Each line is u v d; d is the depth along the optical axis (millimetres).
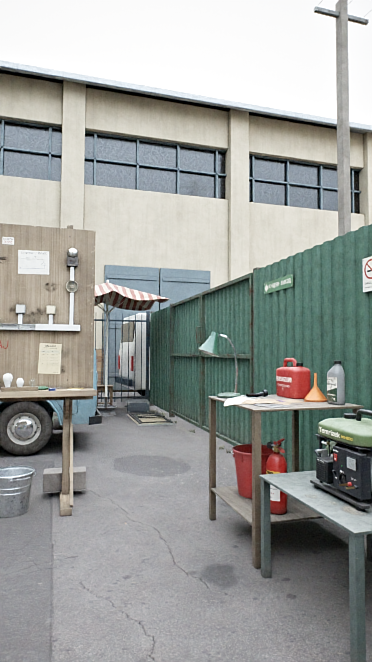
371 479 1673
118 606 1834
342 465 1741
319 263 3156
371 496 1814
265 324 3963
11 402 4646
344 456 1731
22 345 3087
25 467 3059
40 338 3122
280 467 2337
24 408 4453
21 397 2814
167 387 7265
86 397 3191
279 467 2336
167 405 7249
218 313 5271
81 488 3240
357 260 2767
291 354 3486
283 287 3615
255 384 4094
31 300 3118
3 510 2808
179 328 6877
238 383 4637
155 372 8149
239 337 4657
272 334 3831
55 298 3164
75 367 3180
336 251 2947
